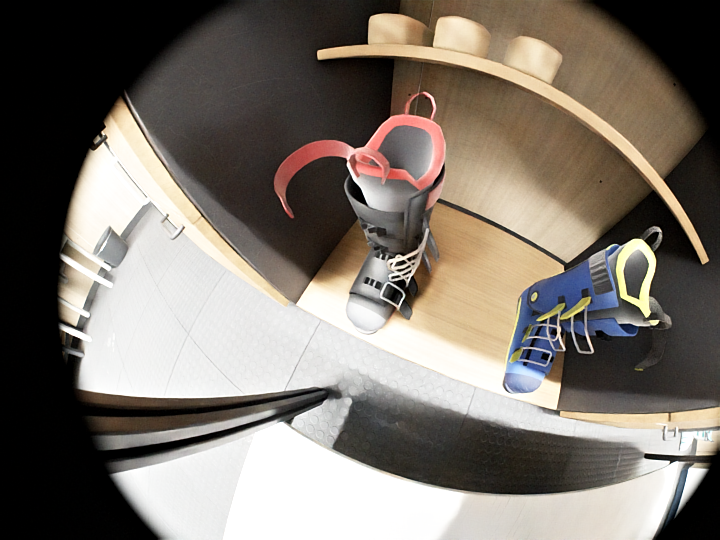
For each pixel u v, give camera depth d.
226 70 0.059
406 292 0.497
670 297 0.165
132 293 0.392
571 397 0.364
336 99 0.234
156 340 0.364
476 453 0.402
